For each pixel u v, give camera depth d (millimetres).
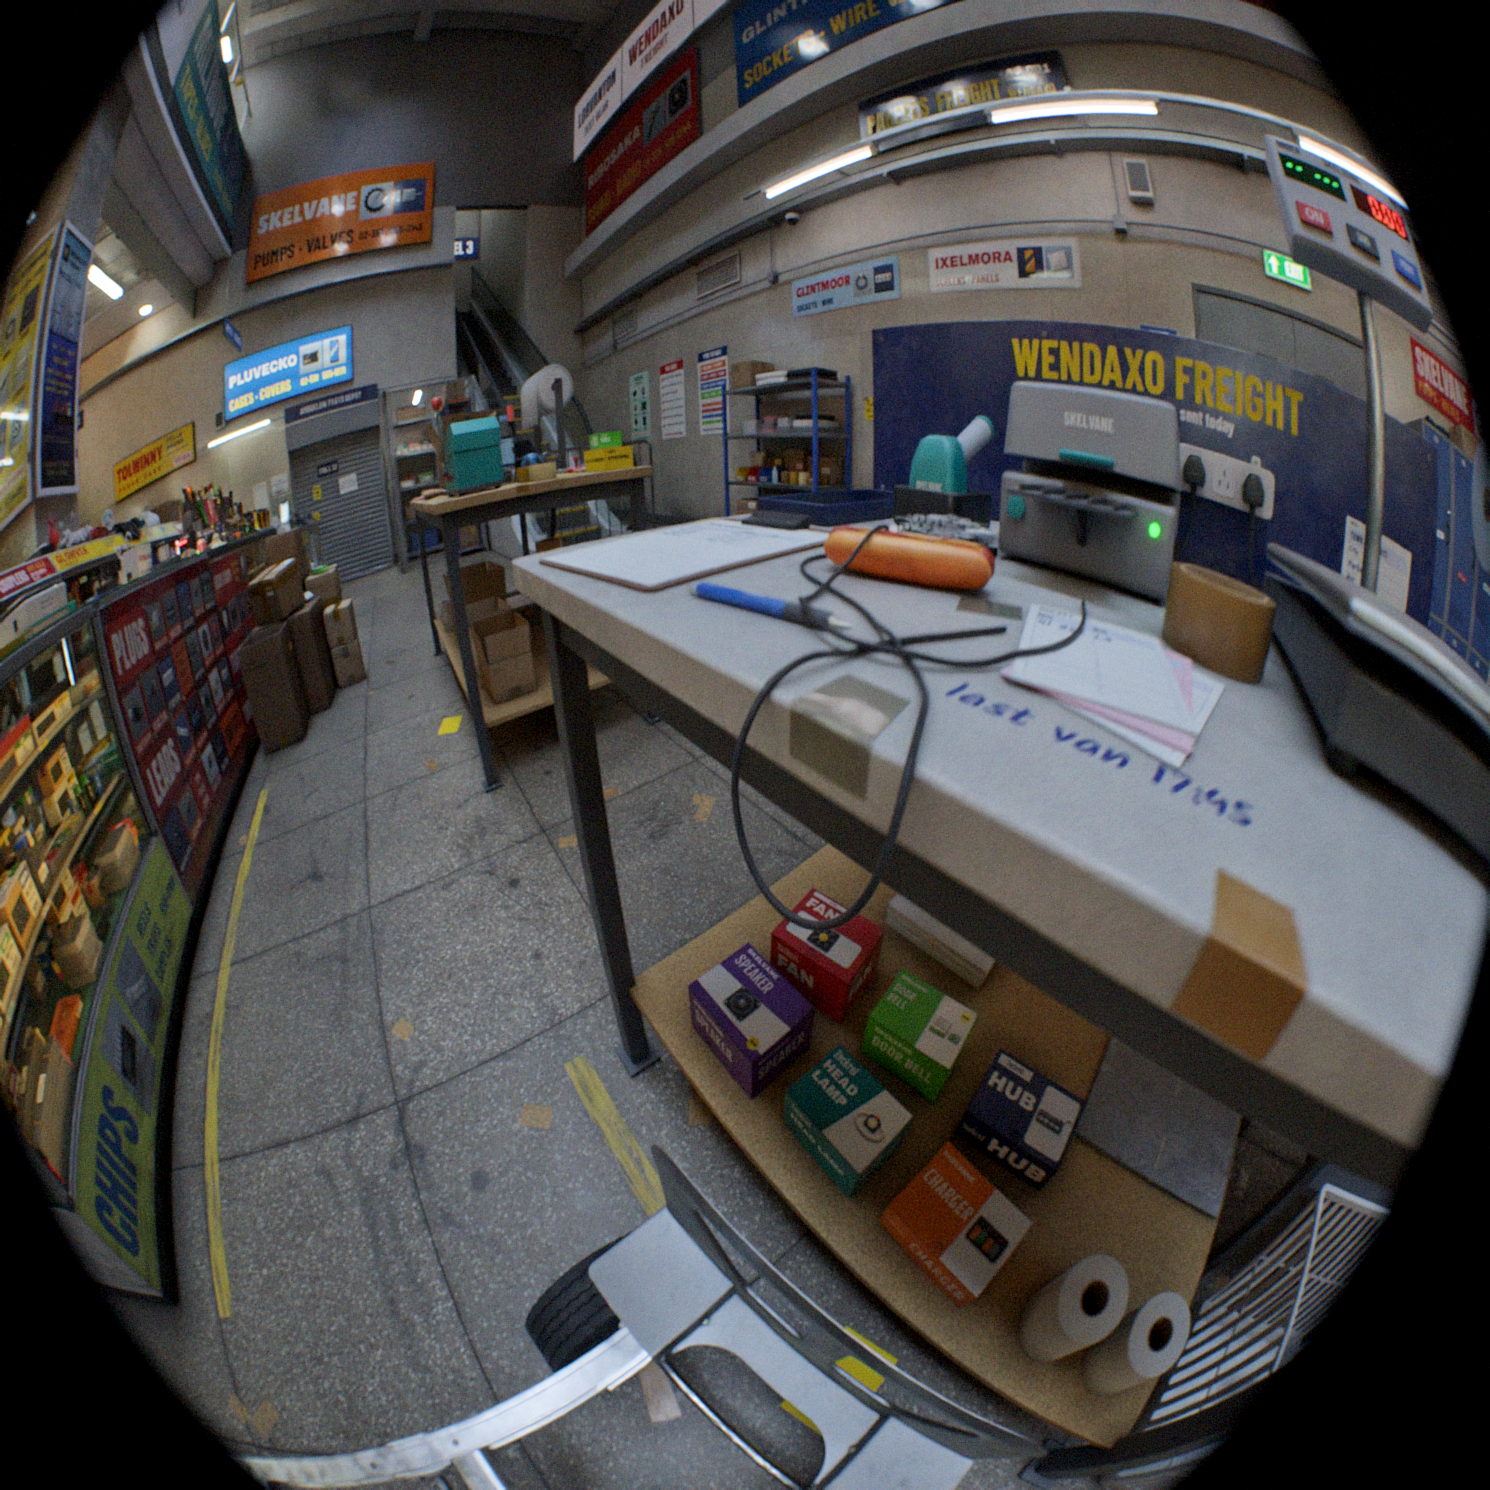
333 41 2723
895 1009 633
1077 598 357
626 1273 354
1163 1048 118
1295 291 894
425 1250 479
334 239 4658
